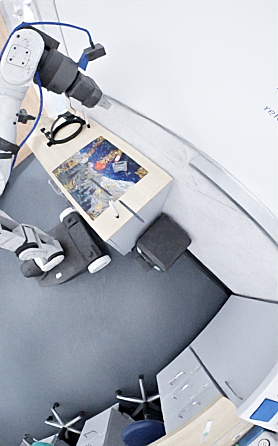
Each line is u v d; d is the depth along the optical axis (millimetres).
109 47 331
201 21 154
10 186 1561
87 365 977
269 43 117
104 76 462
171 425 378
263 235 479
